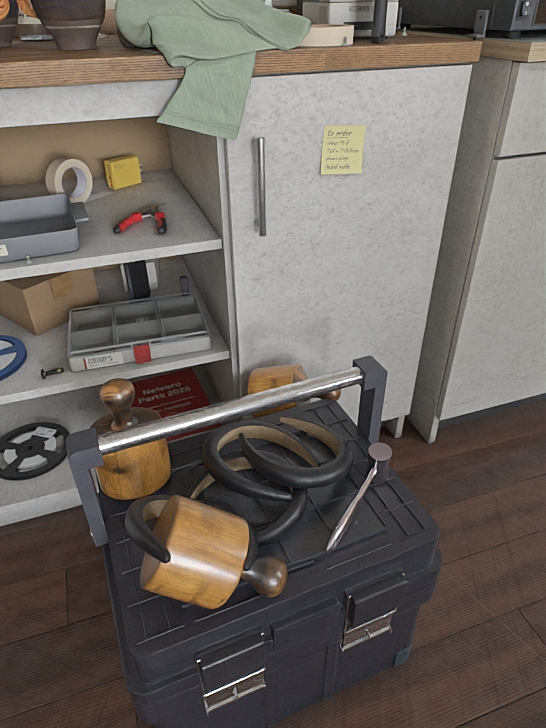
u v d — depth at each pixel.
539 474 1.274
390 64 0.826
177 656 0.632
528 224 1.048
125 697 0.880
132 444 0.709
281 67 0.776
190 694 0.677
